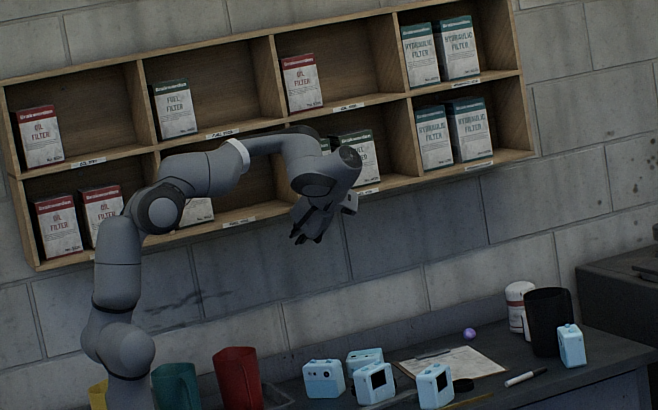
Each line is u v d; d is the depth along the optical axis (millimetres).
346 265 3668
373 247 3690
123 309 2972
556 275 3926
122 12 3362
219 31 3463
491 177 3806
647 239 4032
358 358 3519
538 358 3405
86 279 3398
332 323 3667
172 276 3484
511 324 3680
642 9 3944
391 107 3571
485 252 3824
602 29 3897
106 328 2935
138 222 2928
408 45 3507
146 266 3454
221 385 3329
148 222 2885
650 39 3965
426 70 3536
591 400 3253
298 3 3536
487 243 3827
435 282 3773
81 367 3416
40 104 3298
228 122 3487
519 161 3836
